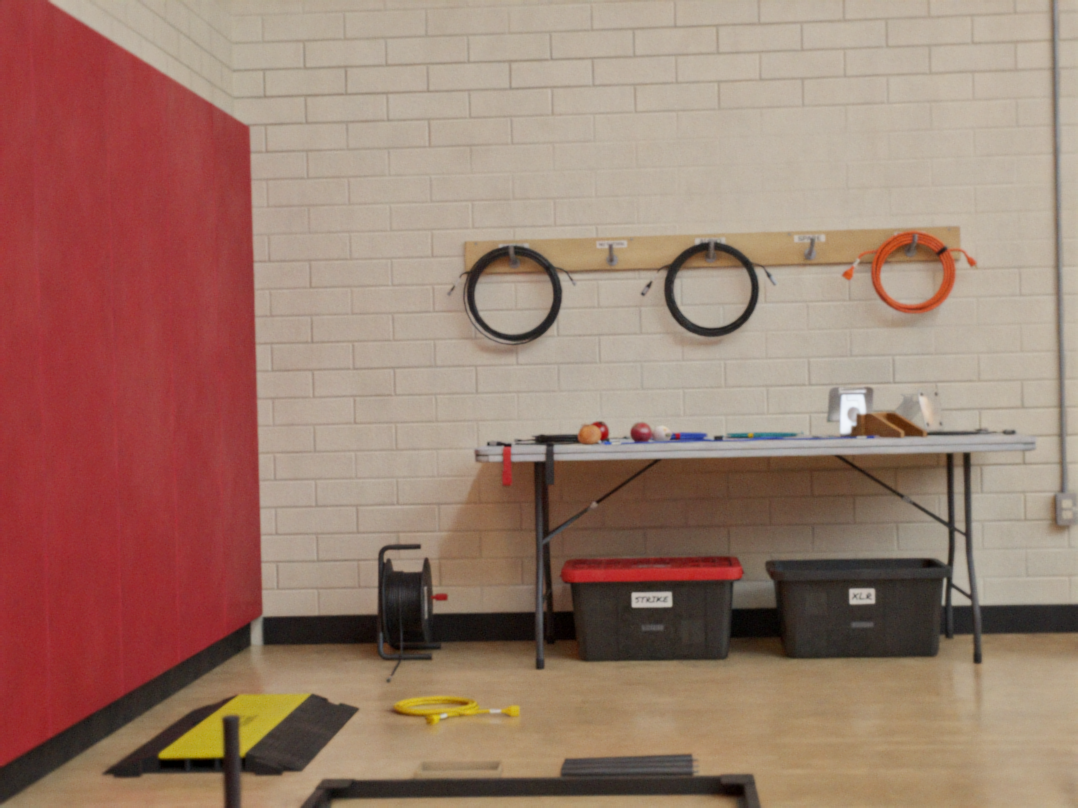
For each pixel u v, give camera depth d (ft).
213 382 20.859
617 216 22.832
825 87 22.653
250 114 23.107
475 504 22.984
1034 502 22.551
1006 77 22.515
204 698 19.196
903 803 13.695
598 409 22.874
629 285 22.832
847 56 22.633
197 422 20.098
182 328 19.563
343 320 23.062
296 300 23.097
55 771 15.653
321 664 21.374
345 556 23.094
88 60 16.557
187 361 19.736
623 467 22.862
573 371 22.888
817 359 22.697
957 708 17.563
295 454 23.120
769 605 22.768
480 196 22.936
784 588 20.834
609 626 20.981
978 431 21.196
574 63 22.844
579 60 22.840
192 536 19.773
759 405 22.748
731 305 22.756
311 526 23.117
